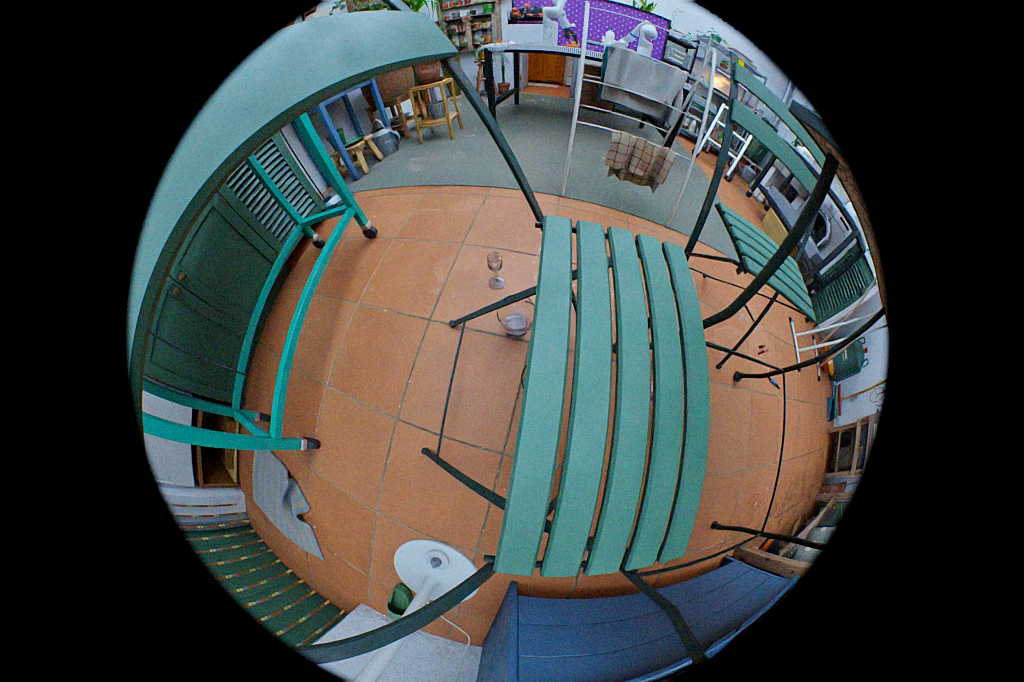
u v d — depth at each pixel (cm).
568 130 123.5
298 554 34.4
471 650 22.2
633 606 23.2
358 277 77.3
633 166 69.8
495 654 14.3
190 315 24.7
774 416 48.9
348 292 75.0
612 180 95.6
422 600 26.3
